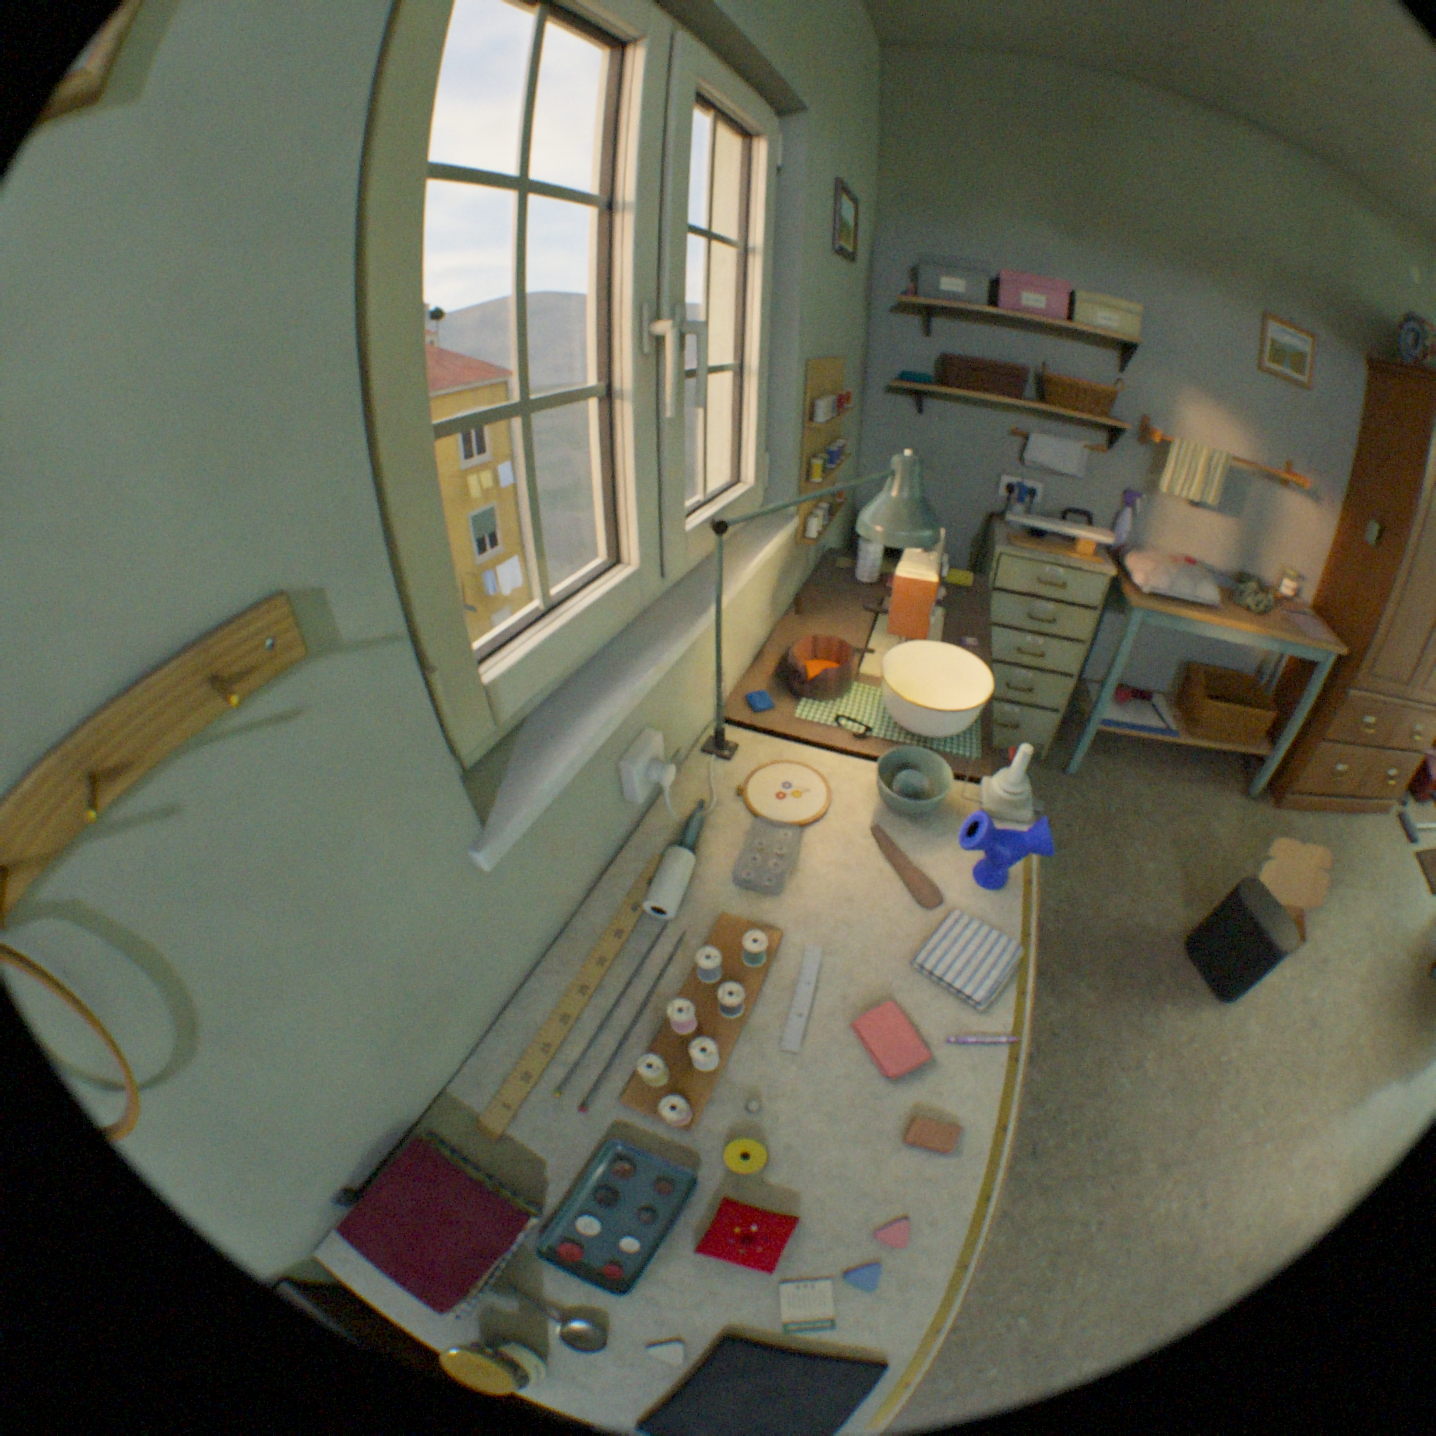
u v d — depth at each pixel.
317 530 0.267
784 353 1.147
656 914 0.644
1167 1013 0.895
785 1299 0.169
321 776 0.281
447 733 0.463
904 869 0.732
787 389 1.180
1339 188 0.802
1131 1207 0.379
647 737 0.754
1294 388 1.312
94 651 0.115
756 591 1.174
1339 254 0.955
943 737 0.970
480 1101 0.359
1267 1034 0.666
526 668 0.579
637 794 0.725
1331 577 1.421
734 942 0.613
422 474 0.397
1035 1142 0.669
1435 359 0.669
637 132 0.523
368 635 0.319
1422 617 0.934
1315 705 1.405
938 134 1.481
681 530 0.898
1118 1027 0.910
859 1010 0.529
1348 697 1.198
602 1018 0.501
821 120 0.970
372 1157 0.218
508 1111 0.355
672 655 0.781
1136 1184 0.441
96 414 0.101
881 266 1.789
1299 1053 0.530
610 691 0.683
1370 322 0.991
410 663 0.361
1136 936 1.169
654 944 0.607
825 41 0.871
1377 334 0.990
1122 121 1.180
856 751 0.979
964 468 2.001
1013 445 1.894
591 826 0.665
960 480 2.026
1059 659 1.755
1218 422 1.524
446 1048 0.380
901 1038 0.473
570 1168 0.308
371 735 0.327
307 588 0.265
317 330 0.230
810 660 1.205
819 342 1.288
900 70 1.393
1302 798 1.404
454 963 0.411
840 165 1.178
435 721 0.392
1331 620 1.390
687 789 0.876
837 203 1.182
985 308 1.554
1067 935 1.231
